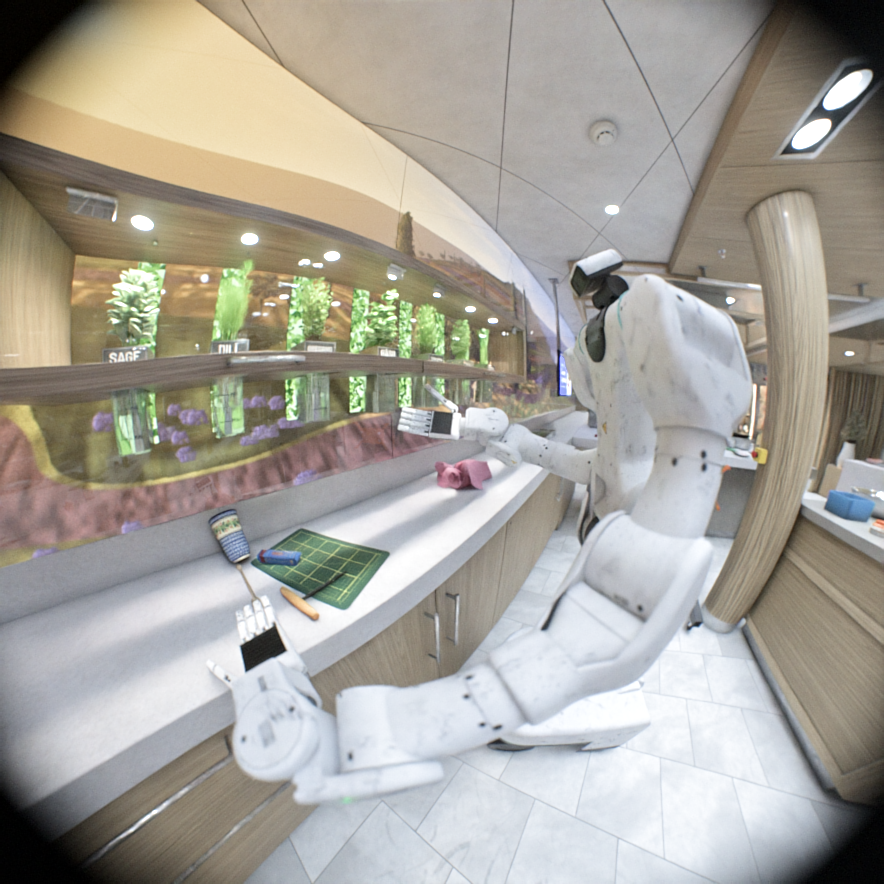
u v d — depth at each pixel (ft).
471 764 1.307
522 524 3.732
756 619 1.499
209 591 0.992
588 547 0.671
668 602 0.346
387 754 0.255
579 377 1.920
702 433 0.476
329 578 1.492
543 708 0.330
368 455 2.920
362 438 2.824
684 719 1.043
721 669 1.377
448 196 3.349
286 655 0.598
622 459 1.276
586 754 1.157
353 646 1.134
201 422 1.343
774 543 1.527
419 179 2.681
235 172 0.841
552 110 1.206
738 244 1.834
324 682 0.958
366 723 0.333
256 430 1.794
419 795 0.913
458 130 1.779
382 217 2.400
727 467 2.958
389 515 2.555
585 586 0.641
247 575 1.298
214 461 1.465
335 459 2.547
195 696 0.349
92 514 0.528
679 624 0.365
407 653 1.662
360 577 1.556
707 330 0.481
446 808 0.780
